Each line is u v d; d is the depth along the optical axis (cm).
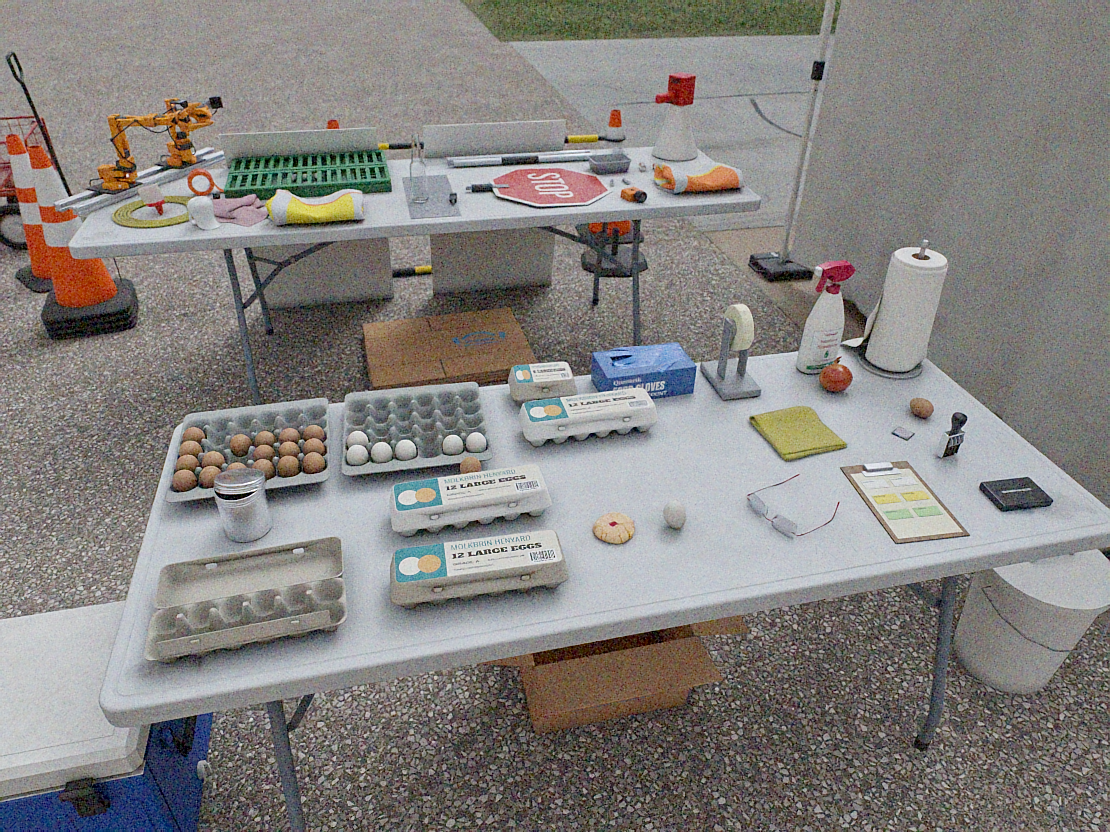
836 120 366.1
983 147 280.2
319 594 130.7
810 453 167.0
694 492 156.9
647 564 140.2
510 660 179.1
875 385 191.5
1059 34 242.4
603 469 162.4
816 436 171.3
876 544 145.5
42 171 325.0
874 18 330.6
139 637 124.9
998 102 271.7
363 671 121.6
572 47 966.3
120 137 278.8
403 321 358.6
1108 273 236.7
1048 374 263.3
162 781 154.5
